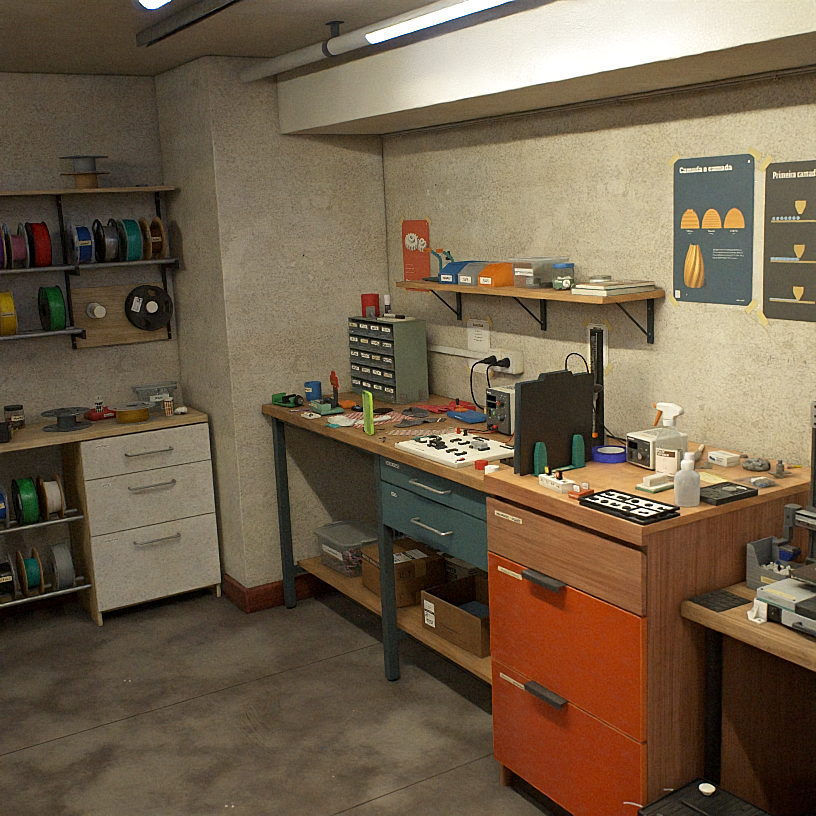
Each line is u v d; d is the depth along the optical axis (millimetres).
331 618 4322
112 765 3238
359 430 3716
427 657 3909
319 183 4324
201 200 4241
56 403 4495
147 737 3402
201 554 4528
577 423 2867
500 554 2839
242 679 3794
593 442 3242
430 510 3316
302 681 3757
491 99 3161
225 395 4312
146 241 4439
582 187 3418
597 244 3394
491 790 3007
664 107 3066
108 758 3281
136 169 4538
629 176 3228
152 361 4696
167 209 4609
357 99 3638
